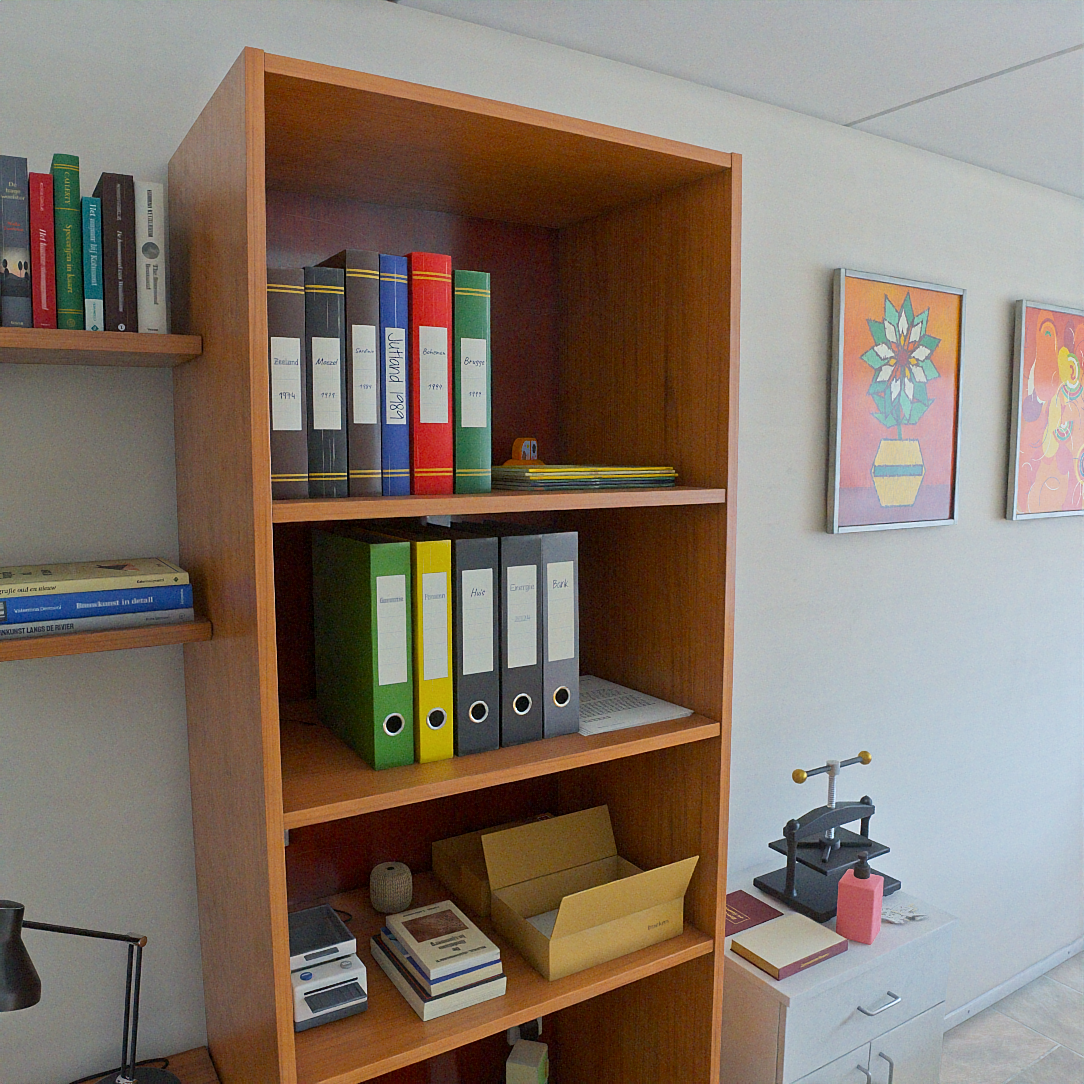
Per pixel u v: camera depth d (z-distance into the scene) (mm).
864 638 2420
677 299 1516
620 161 1364
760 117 2069
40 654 1171
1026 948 3045
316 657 1488
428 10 1623
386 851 1726
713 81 1951
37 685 1393
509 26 1691
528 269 1776
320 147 1292
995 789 2834
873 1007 1876
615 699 1605
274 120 1178
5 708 1372
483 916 1599
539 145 1291
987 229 2559
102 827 1461
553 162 1370
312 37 1524
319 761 1298
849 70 1877
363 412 1201
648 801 1659
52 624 1191
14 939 1179
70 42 1333
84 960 1461
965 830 2766
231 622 1185
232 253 1084
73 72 1340
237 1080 1371
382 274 1206
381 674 1253
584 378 1760
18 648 1156
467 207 1635
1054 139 2265
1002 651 2780
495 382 1760
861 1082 1883
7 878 1391
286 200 1520
